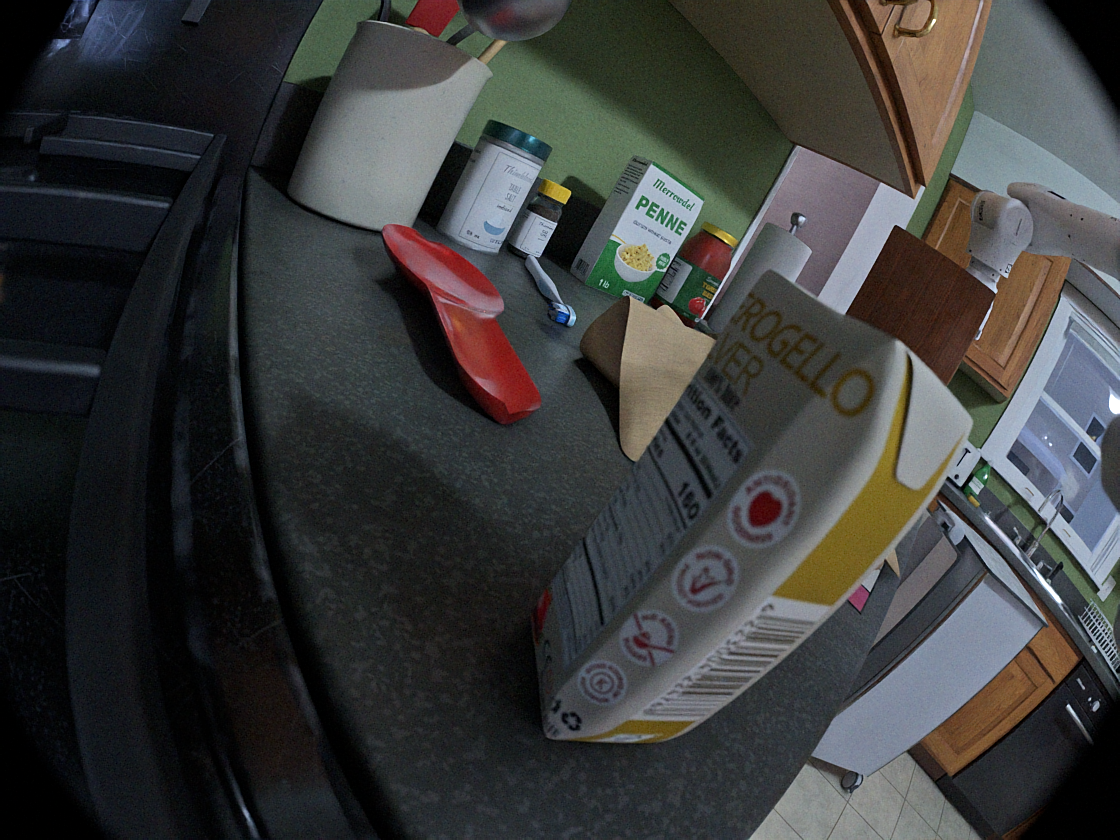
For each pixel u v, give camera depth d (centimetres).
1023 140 120.0
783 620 7.1
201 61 23.5
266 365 15.8
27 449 7.2
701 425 8.2
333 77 31.4
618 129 65.3
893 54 37.3
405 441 16.6
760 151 84.0
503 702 9.8
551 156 62.8
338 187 33.9
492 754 8.4
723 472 7.2
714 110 71.7
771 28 45.9
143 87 21.2
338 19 36.1
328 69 39.6
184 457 9.4
